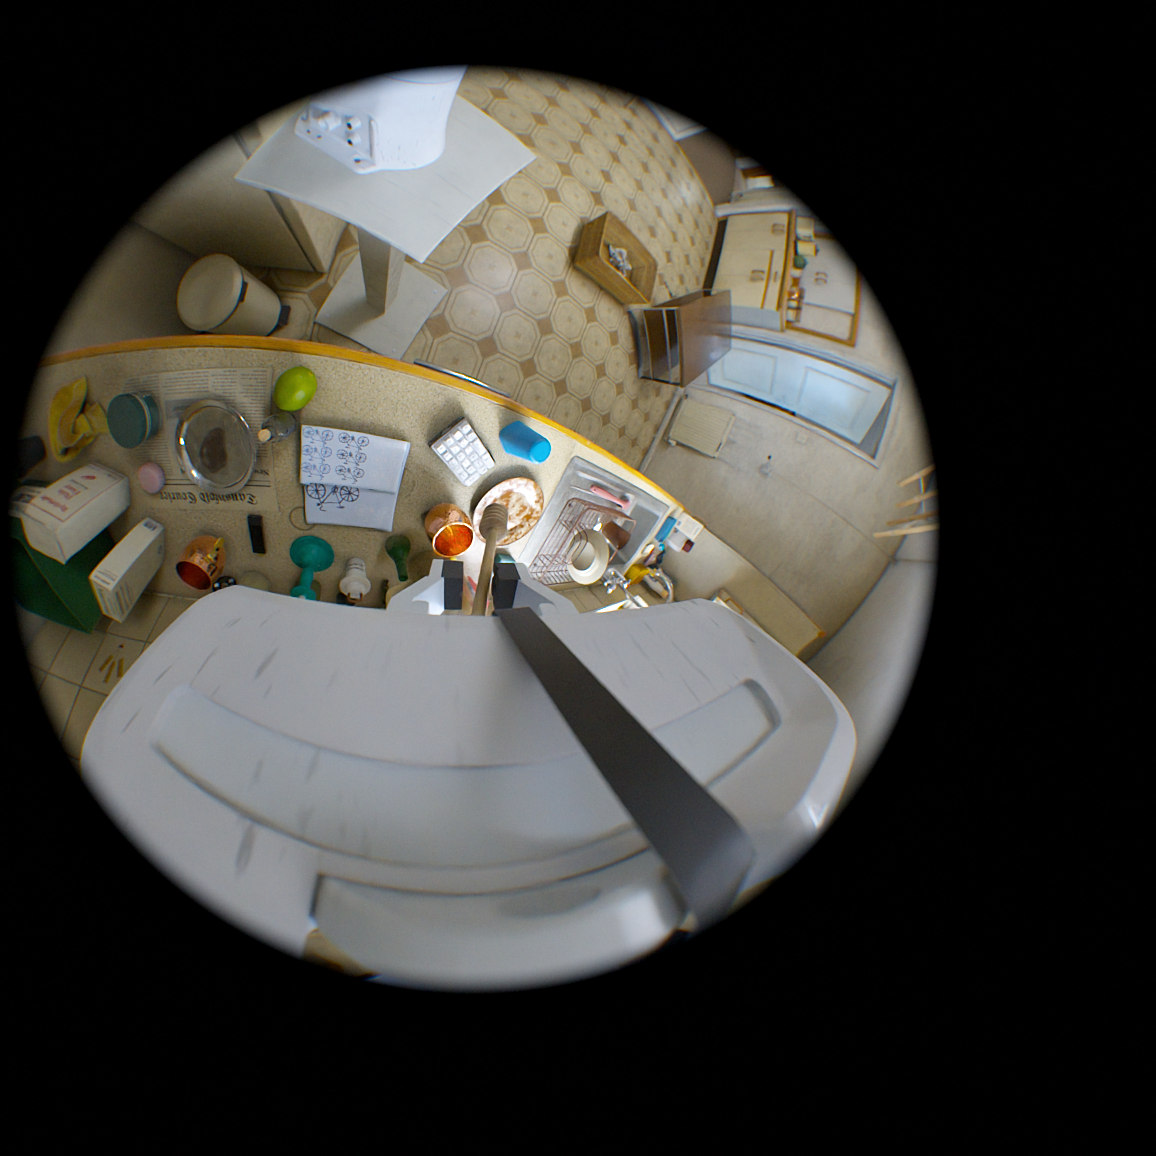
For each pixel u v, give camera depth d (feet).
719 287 2.558
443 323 2.917
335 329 2.375
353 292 2.118
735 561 3.132
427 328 2.894
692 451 5.297
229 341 0.535
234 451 0.832
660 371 4.240
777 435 2.848
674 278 2.919
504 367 3.722
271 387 0.769
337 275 1.872
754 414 3.348
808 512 2.253
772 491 3.159
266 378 0.732
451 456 1.298
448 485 1.522
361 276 1.998
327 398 0.936
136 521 0.617
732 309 2.624
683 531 3.650
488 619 0.190
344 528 1.408
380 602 1.954
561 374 4.140
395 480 1.299
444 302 2.691
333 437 1.020
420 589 0.261
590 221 1.823
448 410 1.222
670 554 4.573
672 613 0.187
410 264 2.124
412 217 0.465
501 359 3.608
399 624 0.172
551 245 2.301
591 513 2.363
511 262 2.452
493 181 0.381
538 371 3.962
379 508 1.385
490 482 1.631
